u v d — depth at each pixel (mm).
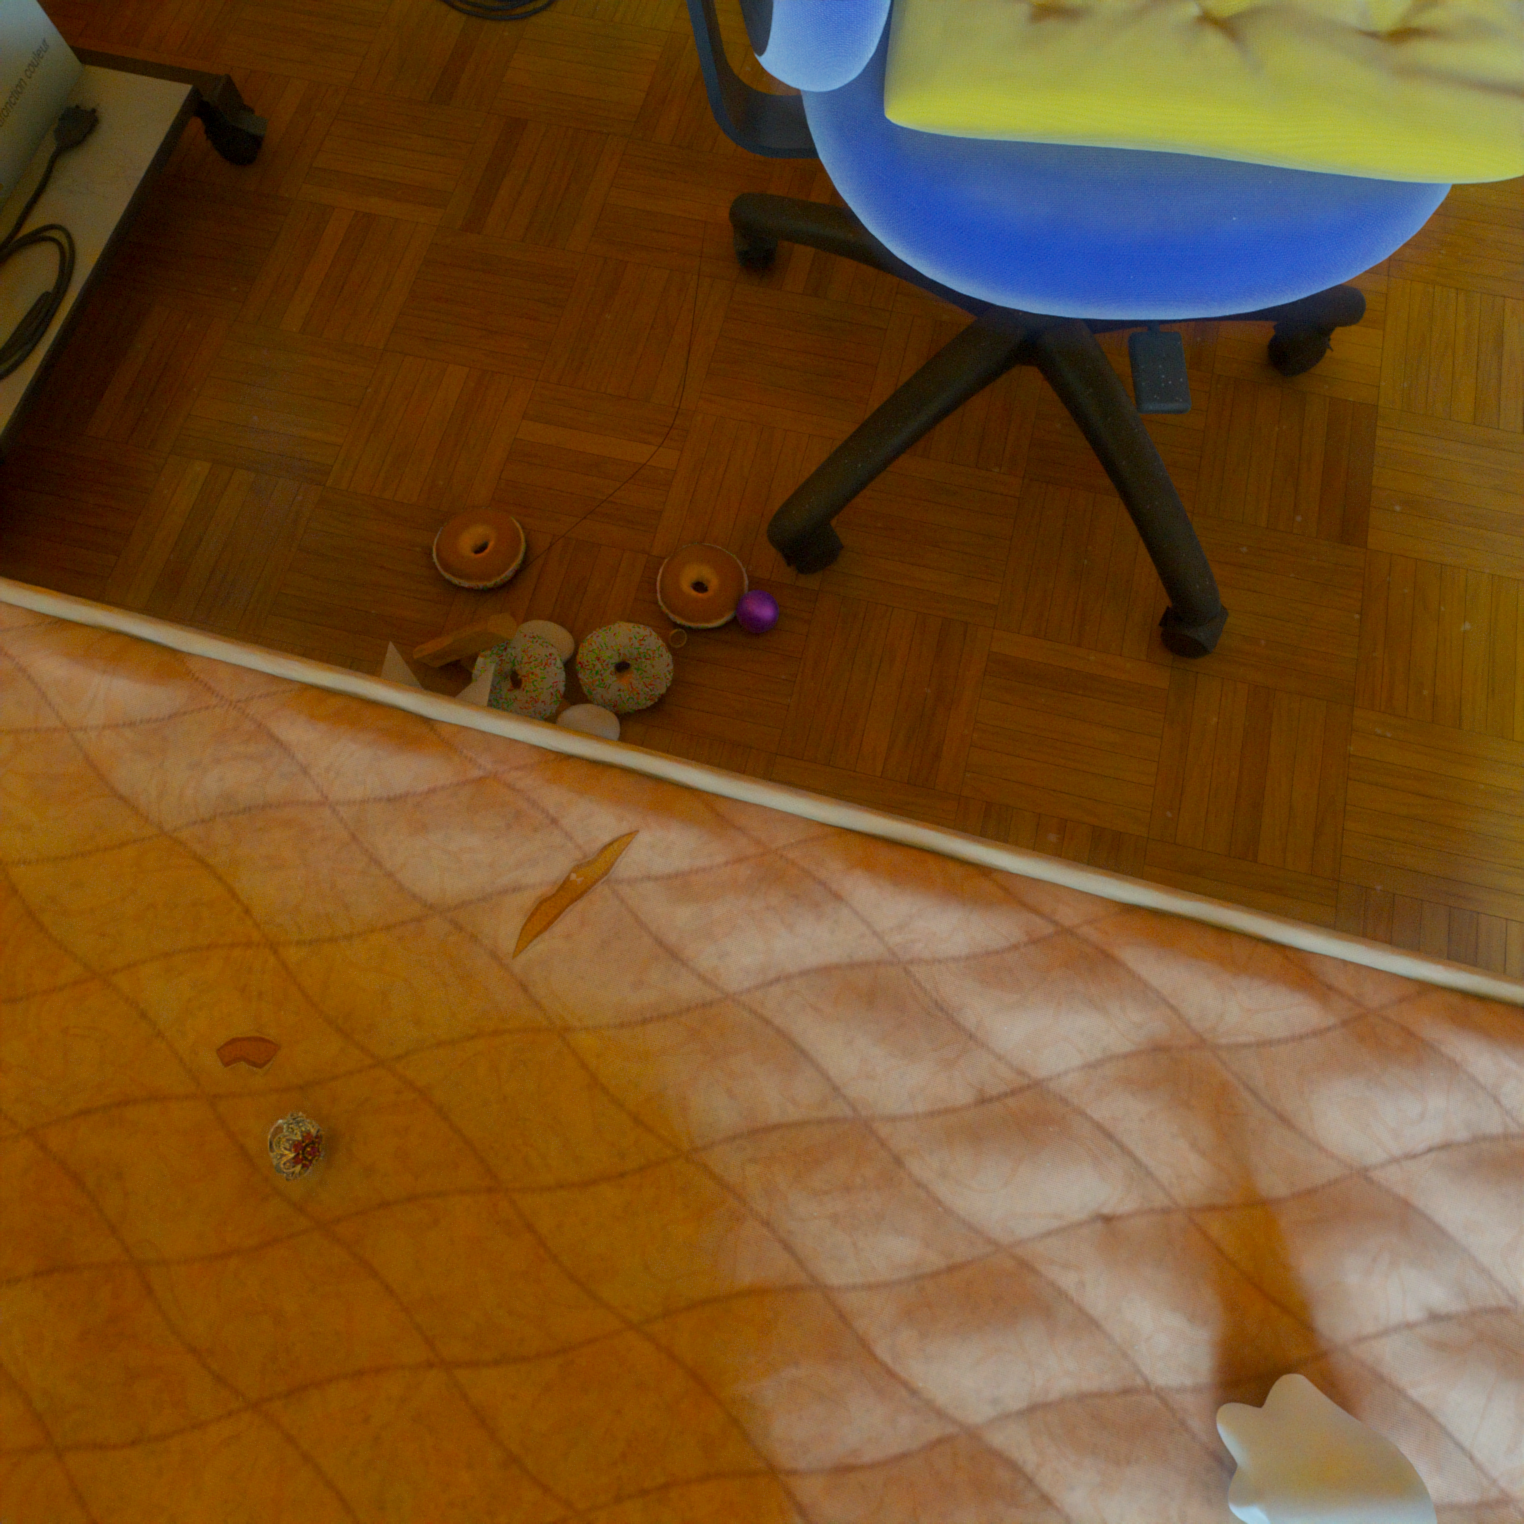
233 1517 390
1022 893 472
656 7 1346
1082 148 676
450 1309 412
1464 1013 451
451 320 1196
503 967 456
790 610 1081
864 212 714
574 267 1218
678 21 1338
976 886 470
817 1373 403
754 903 459
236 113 1209
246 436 1150
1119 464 984
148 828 478
